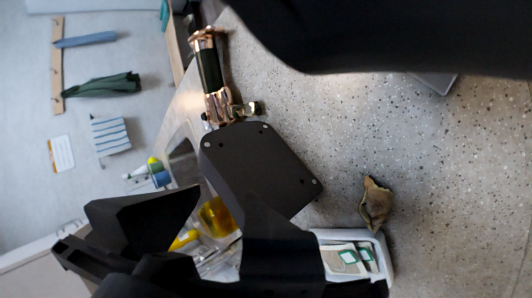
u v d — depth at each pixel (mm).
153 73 1570
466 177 97
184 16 1808
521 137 62
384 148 142
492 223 83
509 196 72
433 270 125
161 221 87
